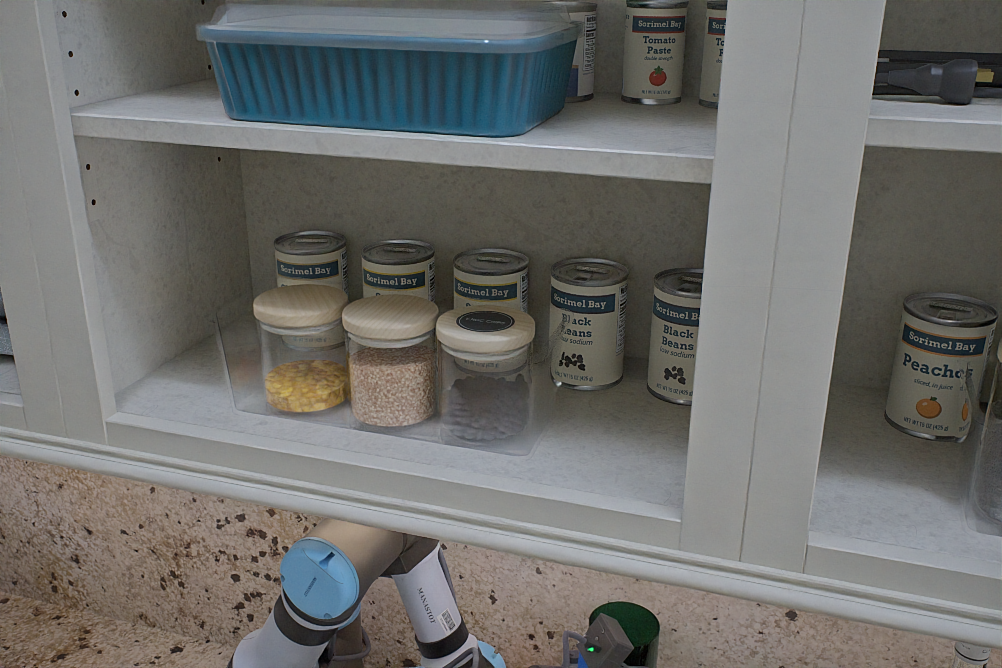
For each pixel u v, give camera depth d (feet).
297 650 3.070
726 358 2.220
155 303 3.202
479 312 2.786
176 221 3.256
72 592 4.673
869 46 1.903
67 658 4.391
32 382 2.937
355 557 2.860
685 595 3.598
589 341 3.033
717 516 2.369
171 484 2.839
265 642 3.124
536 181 3.243
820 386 2.174
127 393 3.067
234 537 4.214
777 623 3.517
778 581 2.365
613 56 3.022
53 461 2.959
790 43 1.946
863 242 2.983
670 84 2.809
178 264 3.295
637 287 3.263
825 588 2.334
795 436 2.234
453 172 3.325
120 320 3.047
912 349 2.762
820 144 1.995
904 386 2.810
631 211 3.177
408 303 2.857
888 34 2.763
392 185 3.415
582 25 2.791
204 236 3.417
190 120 2.545
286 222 3.604
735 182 2.075
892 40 2.765
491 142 2.298
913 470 2.640
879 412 2.965
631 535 2.466
